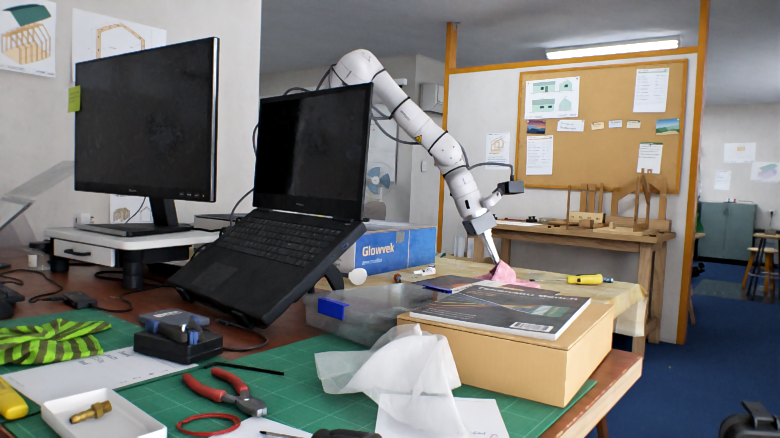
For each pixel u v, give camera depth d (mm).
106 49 2323
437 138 1405
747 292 5627
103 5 2299
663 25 4516
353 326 1045
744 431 1365
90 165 1603
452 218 4773
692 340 3838
